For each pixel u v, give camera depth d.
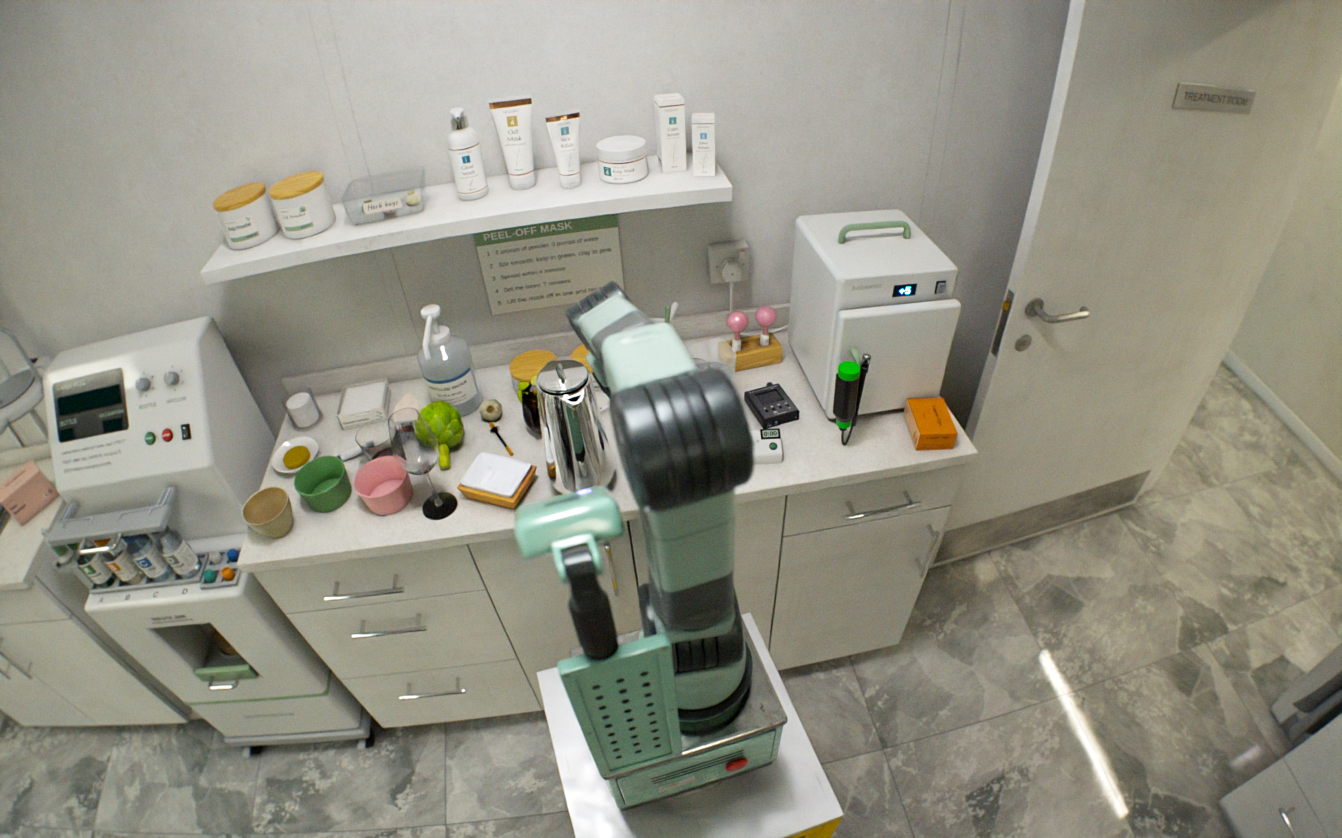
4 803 1.495
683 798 1.026
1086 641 1.961
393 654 1.488
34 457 1.454
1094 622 2.008
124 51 0.944
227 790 1.649
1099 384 1.789
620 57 1.190
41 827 1.466
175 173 1.128
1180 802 1.542
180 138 1.086
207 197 1.180
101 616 1.214
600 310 0.752
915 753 1.750
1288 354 2.595
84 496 1.194
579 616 0.582
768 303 1.638
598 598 0.573
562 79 1.198
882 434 1.387
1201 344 1.807
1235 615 1.964
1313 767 1.149
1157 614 2.005
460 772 1.742
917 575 1.657
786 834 0.975
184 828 1.547
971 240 1.610
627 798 0.910
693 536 0.597
